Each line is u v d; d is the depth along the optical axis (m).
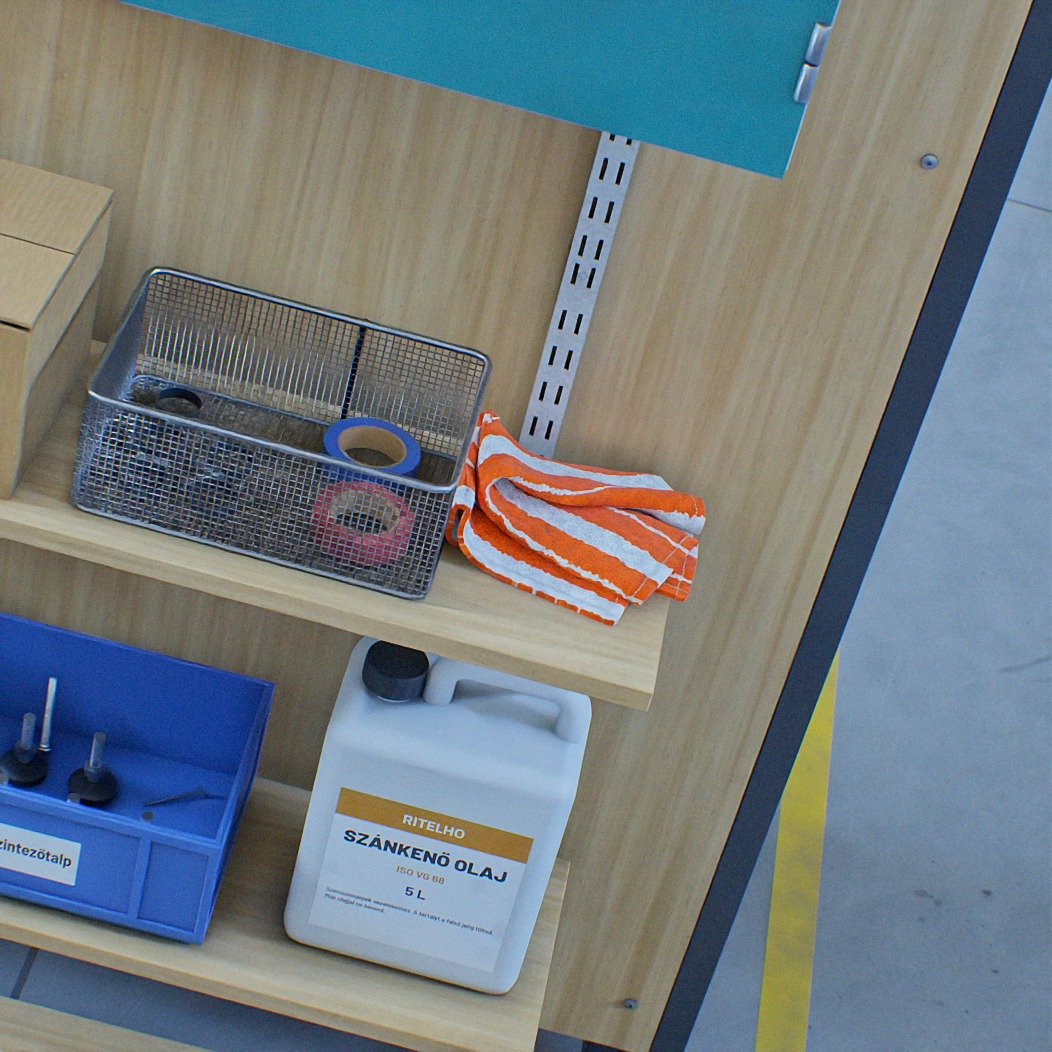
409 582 1.842
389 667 1.984
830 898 2.818
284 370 1.966
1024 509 3.488
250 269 1.977
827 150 1.854
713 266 1.920
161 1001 2.502
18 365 1.772
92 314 1.954
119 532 1.839
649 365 1.975
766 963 2.719
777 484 2.019
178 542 1.845
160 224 1.966
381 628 1.832
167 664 2.154
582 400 2.001
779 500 2.027
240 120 1.907
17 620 2.147
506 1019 2.089
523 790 1.967
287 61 1.874
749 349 1.955
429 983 2.101
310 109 1.894
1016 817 2.990
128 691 2.176
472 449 1.921
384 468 1.925
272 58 1.875
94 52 1.892
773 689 2.132
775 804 2.200
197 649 2.194
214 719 2.181
